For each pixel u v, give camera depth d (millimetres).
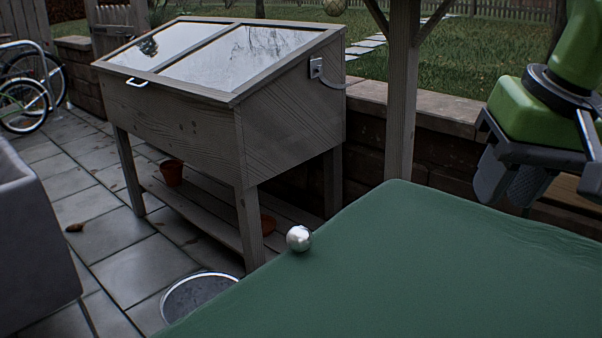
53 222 1087
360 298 580
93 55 3471
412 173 1501
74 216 2194
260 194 1990
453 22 8868
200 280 1375
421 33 998
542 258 626
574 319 504
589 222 1098
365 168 1642
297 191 2019
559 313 518
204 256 1858
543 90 289
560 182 918
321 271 637
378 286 600
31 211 1030
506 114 309
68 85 4199
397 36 1031
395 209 788
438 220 746
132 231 2052
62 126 3626
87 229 2074
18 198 998
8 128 3299
